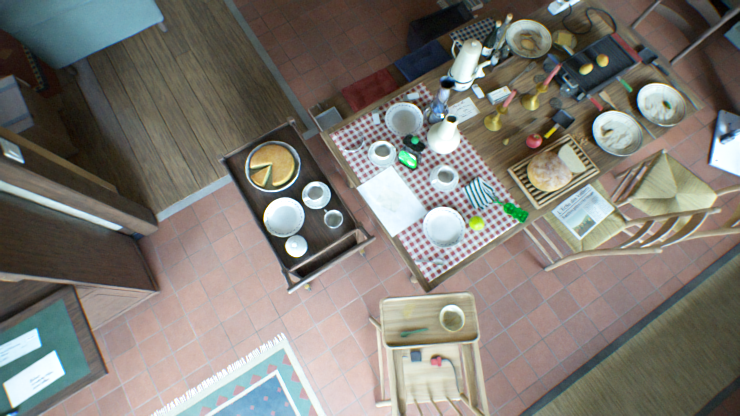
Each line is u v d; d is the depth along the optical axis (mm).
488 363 2294
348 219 1856
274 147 1903
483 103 1970
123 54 2942
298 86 2862
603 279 2445
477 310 2385
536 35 2088
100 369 1563
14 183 1547
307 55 2945
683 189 2153
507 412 2216
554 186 1734
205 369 2278
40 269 1509
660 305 2394
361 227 1787
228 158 1949
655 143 2733
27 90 2488
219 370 2277
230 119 2778
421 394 1735
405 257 1731
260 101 2823
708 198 2137
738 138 2692
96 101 2818
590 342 2332
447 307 1610
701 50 2973
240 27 3021
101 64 2914
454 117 1687
